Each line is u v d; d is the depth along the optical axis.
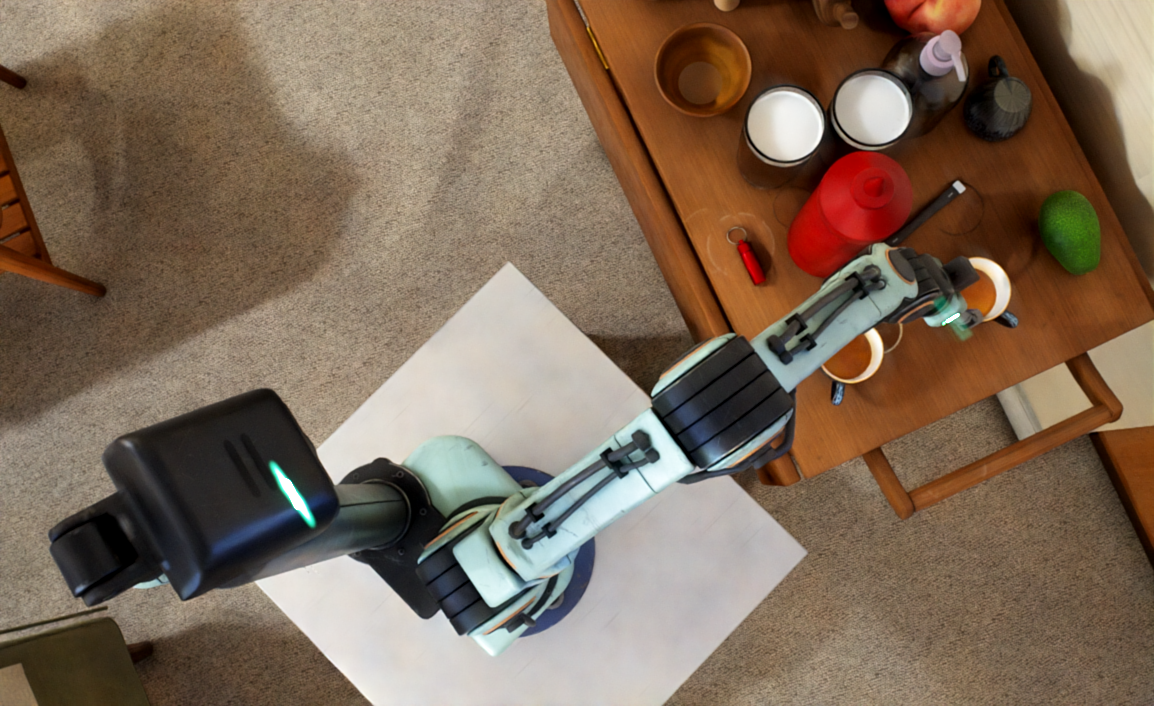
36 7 1.910
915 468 1.802
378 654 1.119
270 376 1.834
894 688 1.765
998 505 1.793
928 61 1.014
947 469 1.801
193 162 1.875
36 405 1.835
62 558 0.407
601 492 0.685
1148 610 1.771
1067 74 1.217
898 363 1.119
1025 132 1.143
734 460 0.618
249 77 1.889
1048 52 1.235
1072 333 1.120
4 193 1.691
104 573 0.407
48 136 1.884
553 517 0.717
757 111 1.029
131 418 1.830
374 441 1.142
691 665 1.113
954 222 1.134
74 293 1.854
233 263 1.855
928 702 1.762
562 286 1.843
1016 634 1.771
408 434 1.142
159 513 0.410
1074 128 1.254
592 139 1.869
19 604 1.800
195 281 1.853
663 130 1.149
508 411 1.143
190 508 0.407
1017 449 1.119
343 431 1.144
